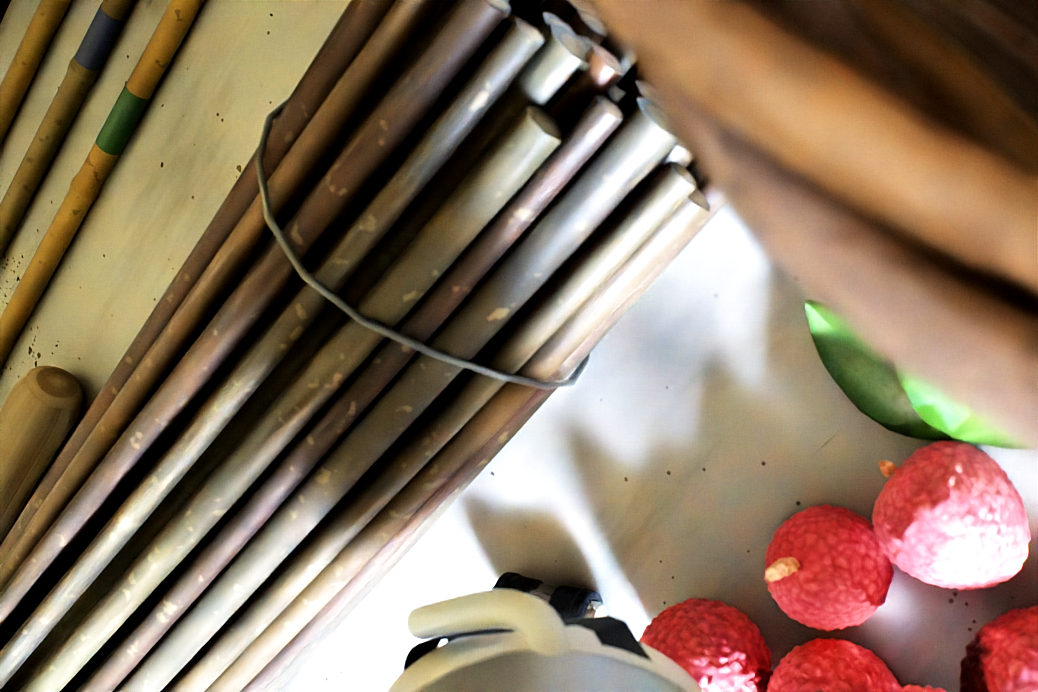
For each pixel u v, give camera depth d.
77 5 0.420
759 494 0.304
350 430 0.265
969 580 0.254
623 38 0.086
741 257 0.299
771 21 0.081
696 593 0.317
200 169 0.397
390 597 0.374
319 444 0.264
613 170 0.224
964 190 0.075
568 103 0.229
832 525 0.272
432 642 0.251
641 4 0.083
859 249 0.080
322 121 0.246
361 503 0.279
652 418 0.318
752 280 0.298
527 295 0.241
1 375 0.469
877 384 0.279
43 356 0.453
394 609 0.374
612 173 0.224
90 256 0.432
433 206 0.243
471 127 0.227
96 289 0.432
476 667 0.197
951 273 0.078
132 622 0.318
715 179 0.089
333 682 0.392
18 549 0.329
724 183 0.088
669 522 0.319
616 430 0.324
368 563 0.308
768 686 0.282
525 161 0.223
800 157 0.080
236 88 0.384
